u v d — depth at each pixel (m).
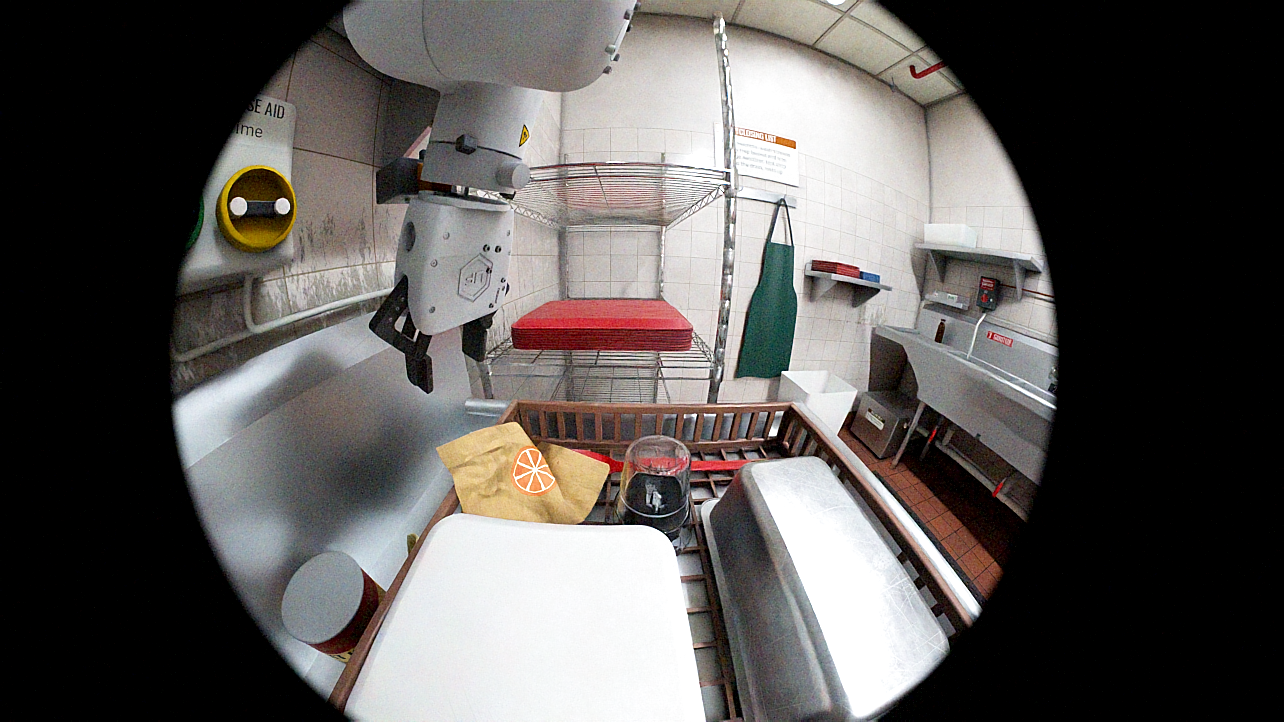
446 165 0.129
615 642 0.095
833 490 0.217
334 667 0.079
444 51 0.058
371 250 0.285
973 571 0.398
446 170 0.130
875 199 1.176
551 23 0.052
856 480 0.240
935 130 0.768
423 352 0.195
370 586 0.133
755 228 1.360
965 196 0.748
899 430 1.265
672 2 0.733
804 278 1.439
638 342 0.627
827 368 1.646
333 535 0.166
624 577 0.133
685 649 0.089
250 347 0.123
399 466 0.299
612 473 0.388
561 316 0.661
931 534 0.708
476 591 0.114
